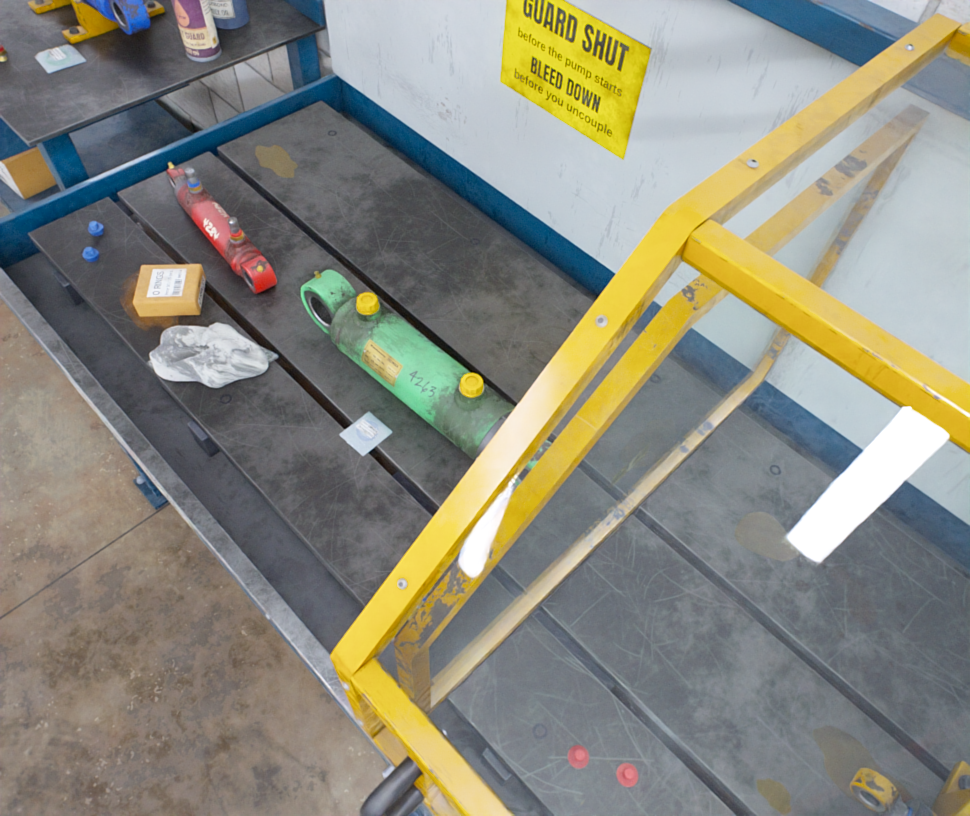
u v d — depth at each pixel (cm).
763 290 46.0
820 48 78.5
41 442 192.0
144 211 124.5
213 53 140.4
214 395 104.2
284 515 94.5
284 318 113.3
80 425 195.7
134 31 137.2
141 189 127.5
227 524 100.9
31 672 159.7
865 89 59.3
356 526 94.4
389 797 54.4
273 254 120.9
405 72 132.9
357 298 104.8
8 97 129.9
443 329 114.4
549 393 51.2
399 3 123.3
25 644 162.9
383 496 97.1
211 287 117.0
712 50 87.6
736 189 50.7
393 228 126.6
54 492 184.2
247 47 144.3
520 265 123.7
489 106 121.8
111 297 113.2
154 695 158.9
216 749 153.8
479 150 130.3
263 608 85.3
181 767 151.4
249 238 122.6
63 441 192.6
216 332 105.4
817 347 45.4
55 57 135.9
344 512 95.4
